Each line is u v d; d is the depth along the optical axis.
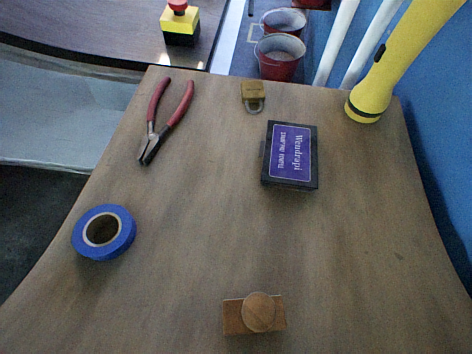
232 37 1.519
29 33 0.561
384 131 0.412
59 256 0.292
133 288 0.277
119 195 0.333
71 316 0.264
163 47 0.575
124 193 0.335
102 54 0.551
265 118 0.417
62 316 0.264
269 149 0.363
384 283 0.290
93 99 1.201
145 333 0.256
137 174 0.351
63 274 0.282
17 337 0.259
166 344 0.252
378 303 0.280
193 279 0.283
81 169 1.026
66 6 0.623
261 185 0.350
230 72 1.715
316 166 0.351
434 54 0.430
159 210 0.324
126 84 1.031
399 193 0.353
